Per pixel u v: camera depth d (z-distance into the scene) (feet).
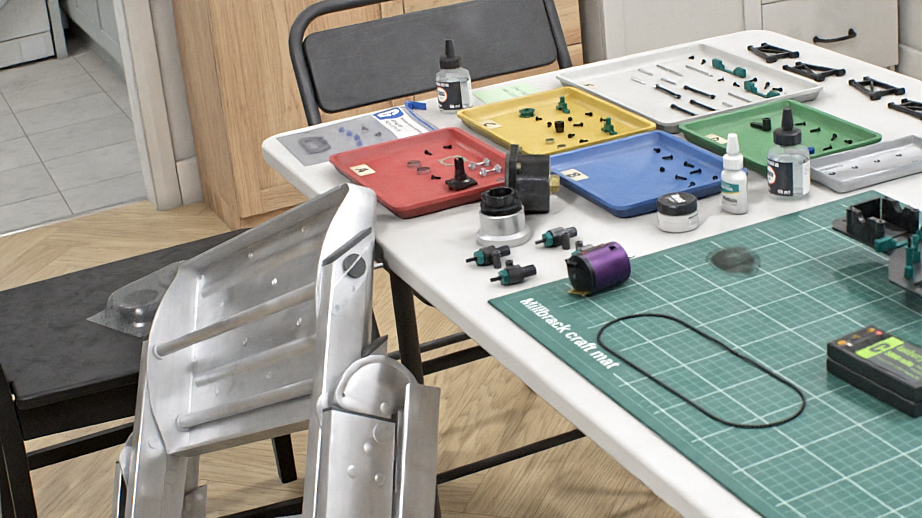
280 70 11.048
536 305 4.007
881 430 3.199
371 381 4.261
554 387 3.588
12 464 6.084
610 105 5.476
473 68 7.267
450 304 4.117
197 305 5.556
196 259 5.411
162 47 11.915
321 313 4.362
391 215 4.783
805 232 4.291
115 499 5.337
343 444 4.140
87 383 6.032
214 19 10.667
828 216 4.388
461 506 7.614
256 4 10.796
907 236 3.905
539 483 7.749
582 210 4.657
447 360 5.804
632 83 5.868
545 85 6.001
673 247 4.285
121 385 6.091
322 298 4.377
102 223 12.201
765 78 5.771
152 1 11.751
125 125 14.901
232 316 4.917
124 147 14.178
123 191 12.925
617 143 5.085
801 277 4.000
